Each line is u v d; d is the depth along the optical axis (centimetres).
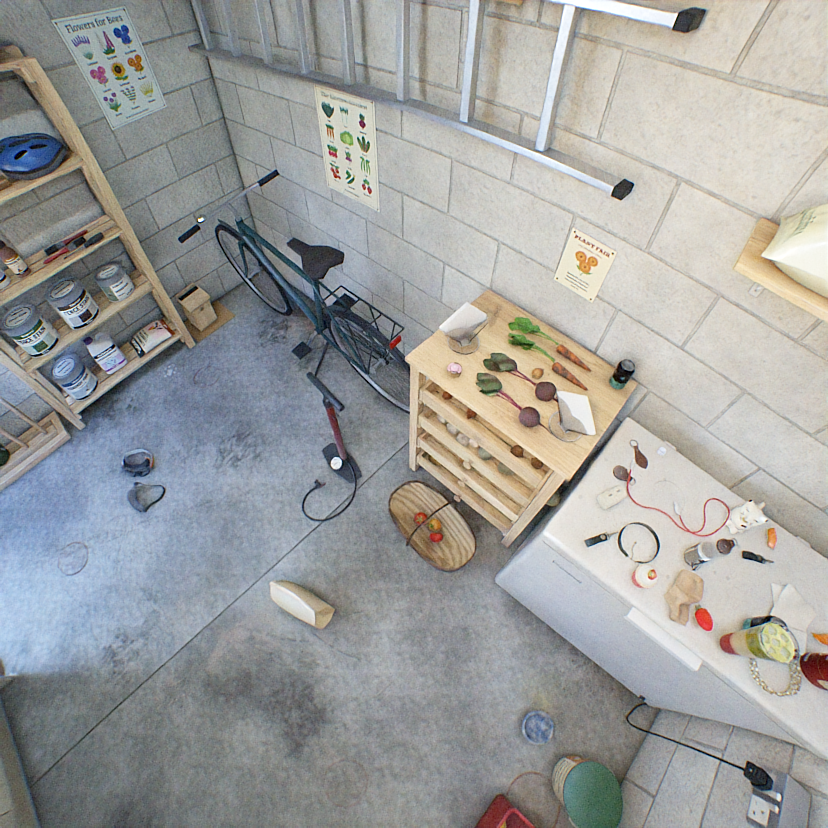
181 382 247.1
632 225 104.8
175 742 146.1
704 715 117.7
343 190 183.0
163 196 213.0
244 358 257.0
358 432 229.1
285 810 134.9
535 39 88.8
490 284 159.6
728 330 102.2
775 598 101.0
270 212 245.4
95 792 136.6
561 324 146.8
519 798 137.0
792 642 80.9
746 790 98.4
